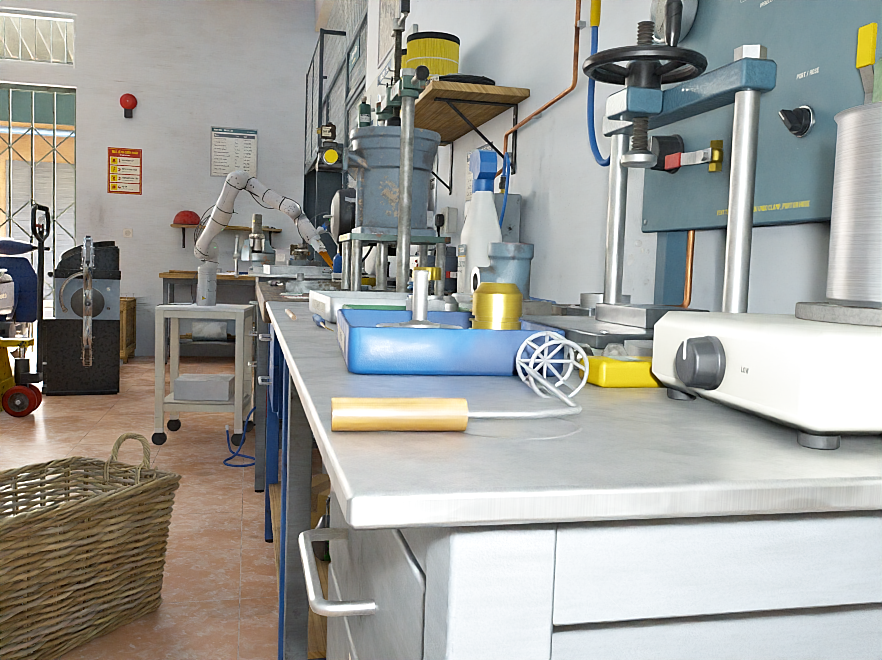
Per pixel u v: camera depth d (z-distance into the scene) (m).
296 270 3.260
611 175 0.987
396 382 0.476
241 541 2.701
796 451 0.322
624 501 0.262
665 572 0.306
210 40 7.624
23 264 6.883
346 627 0.600
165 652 1.922
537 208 1.877
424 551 0.341
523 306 1.067
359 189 1.621
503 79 2.148
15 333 6.549
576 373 0.547
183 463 3.704
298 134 7.872
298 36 7.800
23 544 1.752
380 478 0.260
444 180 2.782
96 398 5.316
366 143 1.588
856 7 0.790
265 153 7.817
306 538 0.571
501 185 1.967
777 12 0.909
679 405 0.427
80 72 7.394
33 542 1.772
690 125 1.085
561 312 1.196
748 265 0.739
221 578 2.381
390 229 1.590
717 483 0.271
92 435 4.217
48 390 5.398
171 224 7.428
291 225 7.925
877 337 0.325
